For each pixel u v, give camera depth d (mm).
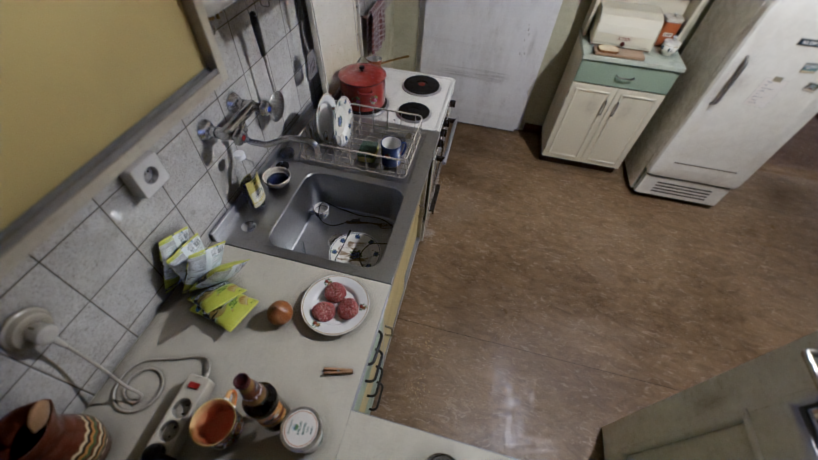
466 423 1616
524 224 2372
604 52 2099
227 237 1166
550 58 2566
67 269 730
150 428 818
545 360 1806
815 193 2640
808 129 3160
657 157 2295
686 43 2296
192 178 1014
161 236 951
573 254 2228
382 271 1100
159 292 987
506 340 1866
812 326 1964
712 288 2100
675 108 2204
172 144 920
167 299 1022
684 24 2125
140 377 887
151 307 971
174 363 910
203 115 1003
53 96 396
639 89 2198
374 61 1830
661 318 1969
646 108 2271
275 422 765
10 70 355
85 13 409
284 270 1093
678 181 2389
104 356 860
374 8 2000
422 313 1949
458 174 2662
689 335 1911
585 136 2512
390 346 1829
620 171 2735
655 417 1277
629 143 2466
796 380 831
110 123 465
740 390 967
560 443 1576
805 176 2759
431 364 1777
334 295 1014
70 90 411
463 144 2890
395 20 2640
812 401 793
